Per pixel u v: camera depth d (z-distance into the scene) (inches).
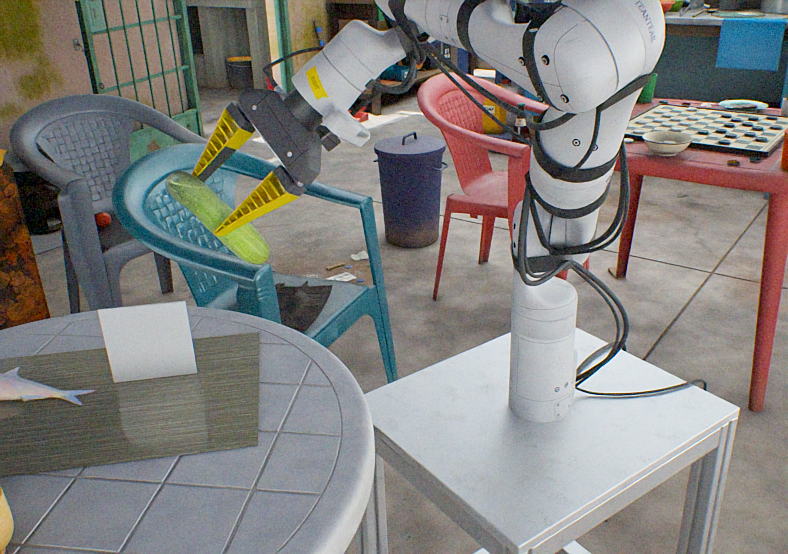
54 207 142.91
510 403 44.73
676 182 158.85
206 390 41.55
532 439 42.19
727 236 130.98
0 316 89.22
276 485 34.32
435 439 42.50
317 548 30.82
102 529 32.14
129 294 118.05
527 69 25.14
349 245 133.32
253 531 31.72
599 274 118.68
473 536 38.18
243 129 37.67
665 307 107.80
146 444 37.30
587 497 37.77
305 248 132.76
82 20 149.55
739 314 105.12
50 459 36.48
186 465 35.84
